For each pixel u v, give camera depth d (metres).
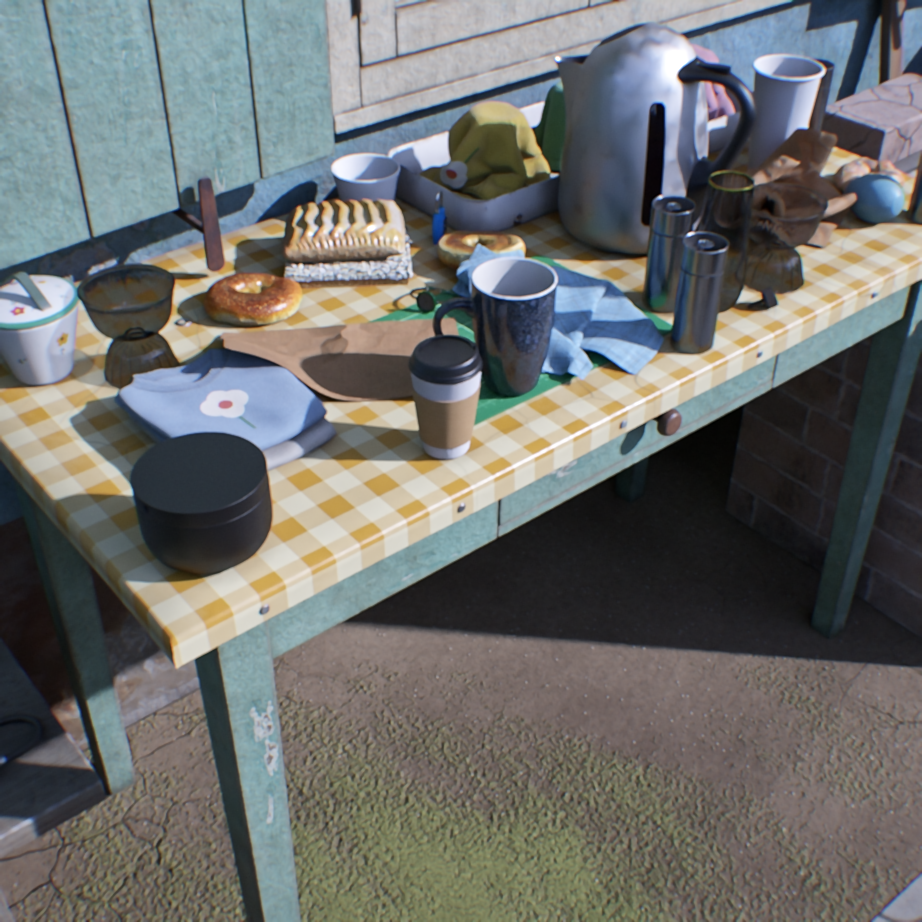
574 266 1.415
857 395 1.883
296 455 1.102
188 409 1.112
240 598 0.965
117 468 1.101
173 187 1.312
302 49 1.348
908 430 1.832
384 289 1.370
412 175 1.510
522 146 1.527
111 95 1.212
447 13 1.531
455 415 1.072
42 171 1.197
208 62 1.272
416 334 1.283
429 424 1.083
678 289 1.231
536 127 1.615
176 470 0.972
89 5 1.154
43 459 1.111
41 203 1.212
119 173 1.258
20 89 1.144
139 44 1.208
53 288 1.183
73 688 1.618
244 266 1.412
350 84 1.488
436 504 1.063
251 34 1.294
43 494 1.077
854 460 1.771
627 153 1.346
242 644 1.047
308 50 1.355
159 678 1.815
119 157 1.250
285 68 1.344
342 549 1.013
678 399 1.234
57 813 1.231
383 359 1.243
